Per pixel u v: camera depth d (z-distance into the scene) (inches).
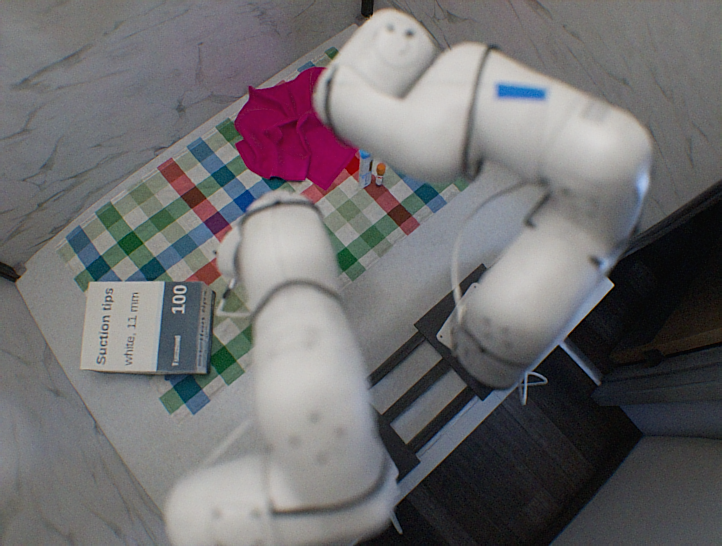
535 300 14.01
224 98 36.81
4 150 24.83
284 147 36.60
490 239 35.70
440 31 34.94
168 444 30.72
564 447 61.22
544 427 61.87
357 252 34.91
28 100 23.63
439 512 58.47
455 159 14.47
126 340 29.23
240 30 32.13
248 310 33.38
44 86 23.75
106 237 34.40
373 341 33.19
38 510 18.94
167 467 30.30
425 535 57.62
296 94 37.26
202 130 37.19
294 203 16.62
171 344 29.24
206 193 35.69
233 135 37.13
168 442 30.76
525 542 57.62
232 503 12.02
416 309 33.96
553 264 14.24
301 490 11.60
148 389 31.64
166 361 28.95
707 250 60.20
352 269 34.53
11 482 18.81
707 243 62.22
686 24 19.53
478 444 60.96
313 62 39.35
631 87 24.62
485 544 57.48
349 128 16.11
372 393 32.22
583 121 12.39
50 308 32.77
